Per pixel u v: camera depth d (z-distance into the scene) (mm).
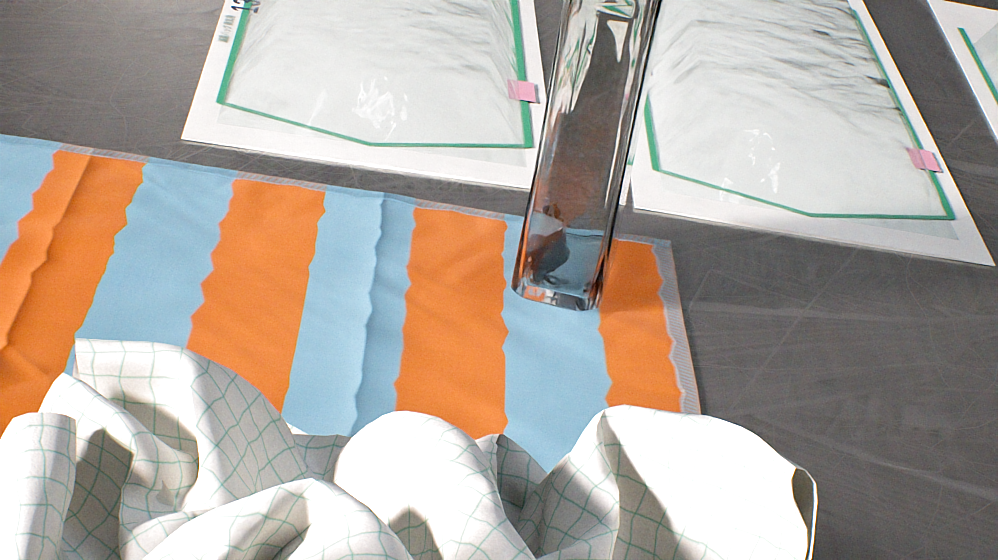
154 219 470
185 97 544
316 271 460
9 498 297
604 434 320
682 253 505
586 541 302
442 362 431
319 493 292
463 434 304
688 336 463
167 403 322
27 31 570
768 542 299
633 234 511
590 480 313
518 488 348
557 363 439
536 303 464
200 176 496
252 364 416
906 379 462
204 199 485
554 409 420
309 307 443
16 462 299
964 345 484
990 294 515
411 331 441
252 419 326
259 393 331
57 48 561
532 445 405
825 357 466
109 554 315
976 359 478
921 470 424
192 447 320
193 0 616
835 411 442
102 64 556
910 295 506
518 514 348
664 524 316
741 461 305
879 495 412
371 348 430
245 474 317
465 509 286
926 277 518
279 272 456
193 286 443
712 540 309
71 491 302
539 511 331
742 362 456
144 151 507
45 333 412
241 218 479
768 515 300
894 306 498
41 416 305
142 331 421
